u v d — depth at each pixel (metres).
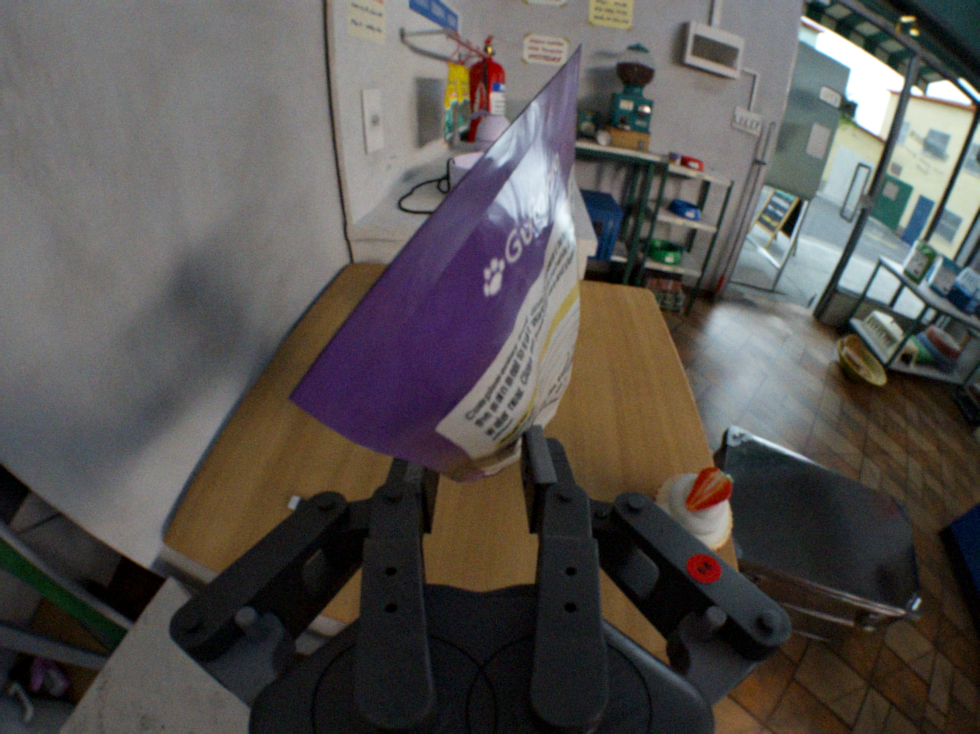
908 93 0.850
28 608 0.341
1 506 0.223
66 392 0.138
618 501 0.092
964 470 0.981
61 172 0.105
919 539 0.790
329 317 0.450
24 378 0.104
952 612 0.499
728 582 0.061
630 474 0.296
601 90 1.421
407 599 0.058
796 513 0.679
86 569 0.548
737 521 0.685
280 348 0.402
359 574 0.225
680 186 1.688
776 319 2.017
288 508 0.256
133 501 0.196
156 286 0.218
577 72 0.092
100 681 0.105
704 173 1.392
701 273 1.737
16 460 0.094
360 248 0.570
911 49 0.671
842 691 0.493
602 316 0.471
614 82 1.380
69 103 0.090
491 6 1.183
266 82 0.277
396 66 0.542
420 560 0.074
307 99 0.360
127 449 0.195
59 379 0.132
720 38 1.046
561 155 0.094
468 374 0.072
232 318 0.326
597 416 0.345
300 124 0.364
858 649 0.574
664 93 1.365
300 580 0.070
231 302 0.321
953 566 0.629
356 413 0.053
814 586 0.535
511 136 0.057
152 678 0.126
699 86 1.294
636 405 0.356
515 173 0.067
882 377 1.458
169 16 0.129
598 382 0.379
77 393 0.148
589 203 1.568
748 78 1.185
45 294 0.115
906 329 1.882
